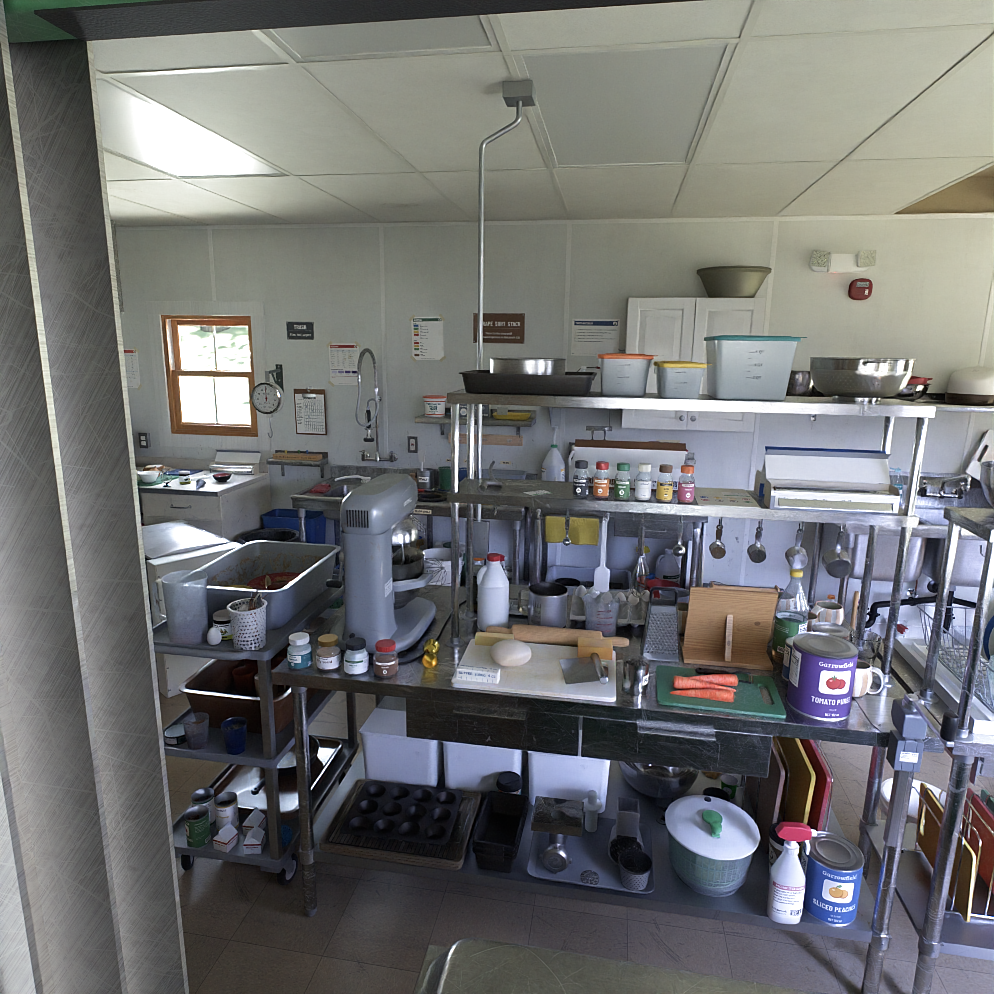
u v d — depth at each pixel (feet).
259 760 6.851
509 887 6.632
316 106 7.347
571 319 14.031
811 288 13.146
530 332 14.227
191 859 7.727
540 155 9.101
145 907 0.740
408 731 6.311
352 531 6.512
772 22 5.309
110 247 0.591
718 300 12.498
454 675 6.303
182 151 9.217
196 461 16.043
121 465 0.630
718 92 6.743
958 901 6.264
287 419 15.563
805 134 8.048
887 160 9.047
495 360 6.502
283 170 10.050
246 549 8.592
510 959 2.245
